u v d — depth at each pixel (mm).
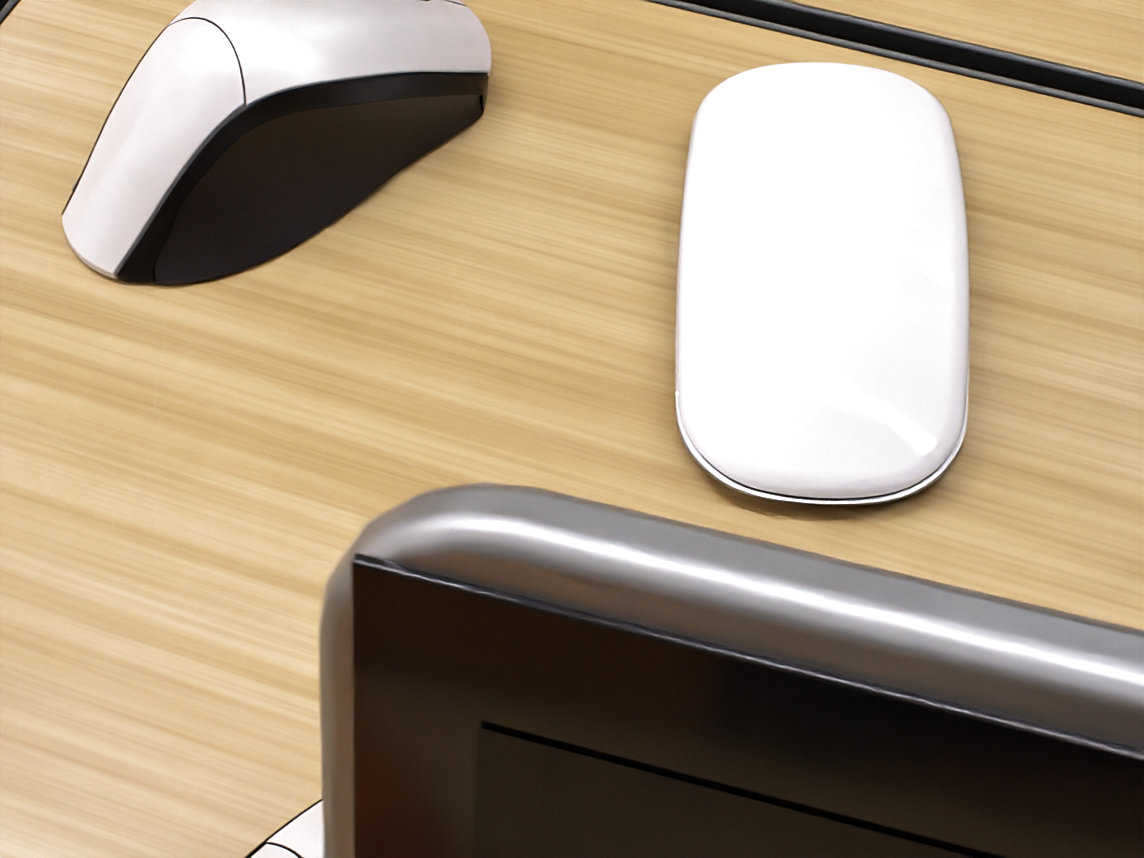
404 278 405
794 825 110
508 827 117
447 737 115
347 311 400
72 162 427
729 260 380
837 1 450
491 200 417
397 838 121
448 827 119
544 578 106
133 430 384
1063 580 358
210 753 342
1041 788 104
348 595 112
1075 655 101
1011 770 104
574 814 115
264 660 353
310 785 338
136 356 395
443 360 392
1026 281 400
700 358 372
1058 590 357
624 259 406
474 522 107
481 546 107
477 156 425
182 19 401
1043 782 104
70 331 399
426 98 413
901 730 104
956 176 395
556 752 112
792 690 105
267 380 390
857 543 364
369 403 386
